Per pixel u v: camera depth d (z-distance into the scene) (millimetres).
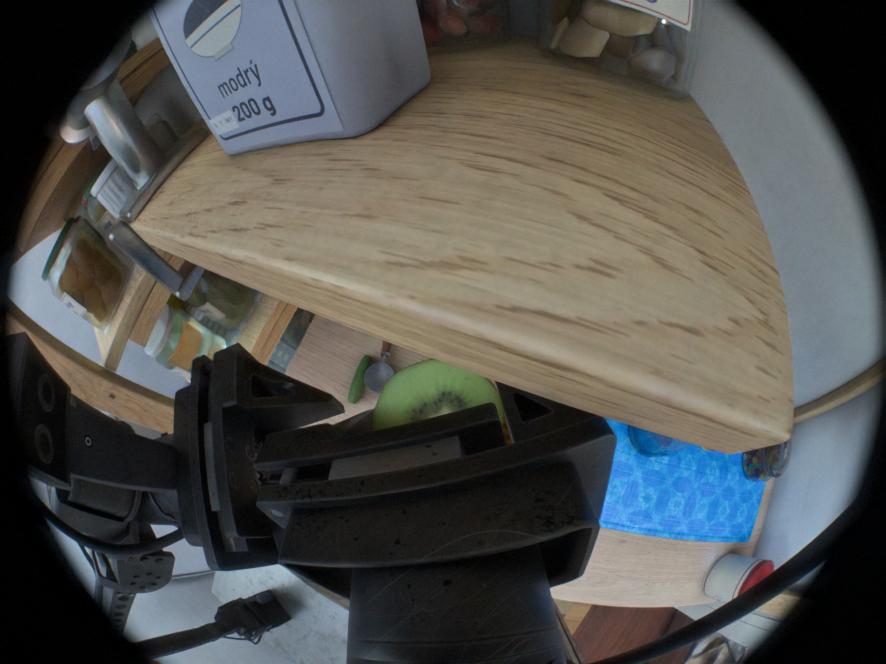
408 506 65
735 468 311
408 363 479
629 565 297
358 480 72
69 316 414
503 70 79
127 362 767
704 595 218
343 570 81
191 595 522
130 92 78
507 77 75
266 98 52
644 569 287
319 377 489
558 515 53
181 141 114
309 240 50
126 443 66
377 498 67
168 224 72
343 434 104
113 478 50
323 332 524
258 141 69
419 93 74
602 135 55
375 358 490
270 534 95
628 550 309
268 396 131
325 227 51
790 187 84
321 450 85
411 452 80
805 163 57
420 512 63
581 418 98
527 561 58
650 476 350
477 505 61
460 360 53
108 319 196
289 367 505
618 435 386
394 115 68
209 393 114
